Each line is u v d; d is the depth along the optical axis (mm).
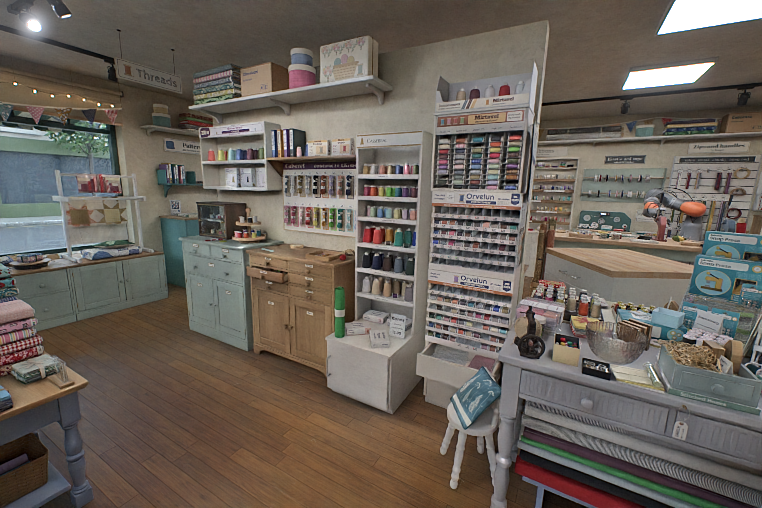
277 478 1563
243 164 3035
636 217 4954
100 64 3284
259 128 2647
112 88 3847
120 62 2560
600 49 2668
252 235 2750
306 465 1640
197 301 3020
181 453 1695
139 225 3905
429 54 2071
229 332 2838
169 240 4415
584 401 1103
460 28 2378
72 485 1502
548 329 1469
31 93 3268
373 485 1539
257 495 1475
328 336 2139
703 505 1067
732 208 4396
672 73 3048
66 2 2160
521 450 1344
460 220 1899
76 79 3567
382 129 2307
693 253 3032
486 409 1615
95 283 3367
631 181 4922
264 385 2289
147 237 4344
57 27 2515
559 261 2446
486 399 1476
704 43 2519
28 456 1474
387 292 2264
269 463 1647
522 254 1974
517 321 1316
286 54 2923
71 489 1482
